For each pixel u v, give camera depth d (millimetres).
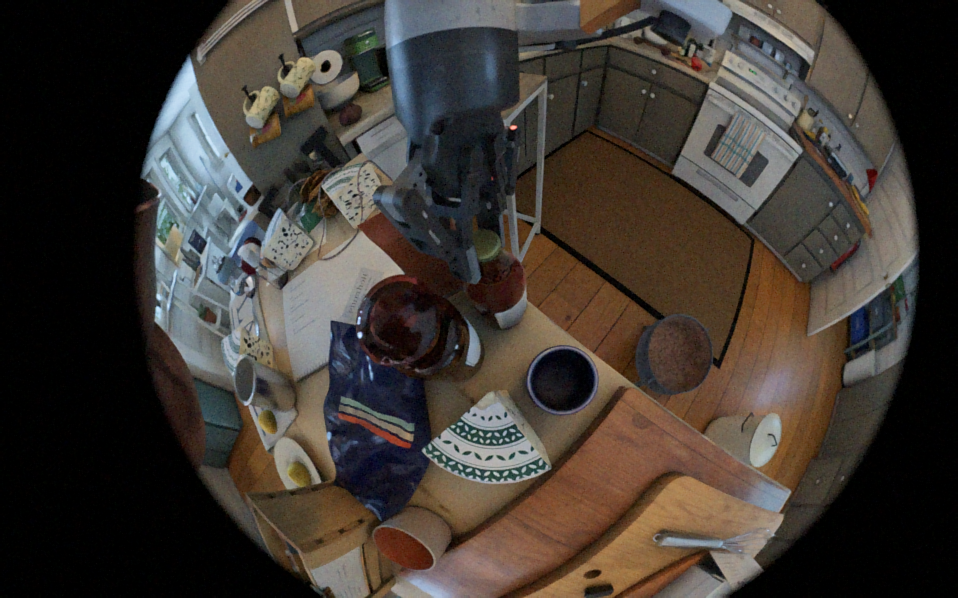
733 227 1513
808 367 872
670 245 1431
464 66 85
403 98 95
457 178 134
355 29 640
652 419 224
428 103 94
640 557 103
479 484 215
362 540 90
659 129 1588
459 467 162
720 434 726
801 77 544
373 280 345
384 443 198
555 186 1676
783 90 781
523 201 1609
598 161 1823
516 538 151
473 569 115
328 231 411
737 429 641
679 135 1496
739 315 1174
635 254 1401
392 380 243
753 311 1175
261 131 328
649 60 1211
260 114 279
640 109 1578
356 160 527
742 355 1045
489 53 86
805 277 1120
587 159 1833
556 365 287
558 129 1614
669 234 1473
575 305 1263
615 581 81
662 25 58
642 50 1175
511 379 287
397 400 229
